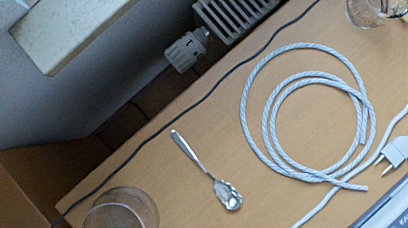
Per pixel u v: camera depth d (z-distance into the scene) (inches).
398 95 24.52
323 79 24.32
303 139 24.47
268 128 24.48
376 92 24.52
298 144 24.46
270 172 24.43
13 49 18.14
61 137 40.18
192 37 29.24
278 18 24.61
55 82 25.98
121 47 30.30
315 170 24.43
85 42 16.63
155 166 24.44
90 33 16.30
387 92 24.52
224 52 32.08
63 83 27.31
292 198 24.40
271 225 24.37
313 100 24.51
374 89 24.52
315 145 24.46
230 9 28.57
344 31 24.59
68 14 16.27
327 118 24.49
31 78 22.49
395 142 23.96
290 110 24.50
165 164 24.45
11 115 24.82
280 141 24.47
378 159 24.11
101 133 53.60
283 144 24.46
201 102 24.51
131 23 27.43
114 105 46.68
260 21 29.83
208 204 24.40
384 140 24.21
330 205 24.39
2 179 25.21
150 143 24.47
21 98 23.80
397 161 23.90
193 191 24.41
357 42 24.58
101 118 47.38
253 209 24.39
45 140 36.38
